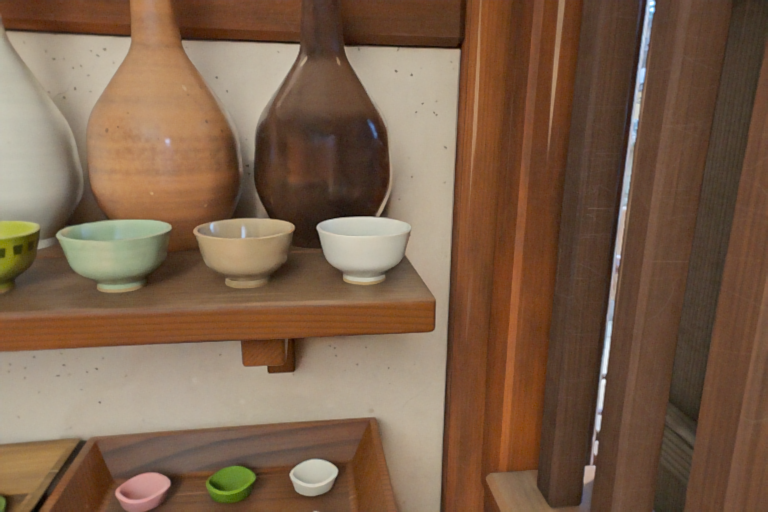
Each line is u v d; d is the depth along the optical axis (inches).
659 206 14.58
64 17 20.86
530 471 23.76
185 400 25.92
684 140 14.21
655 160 14.48
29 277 15.80
